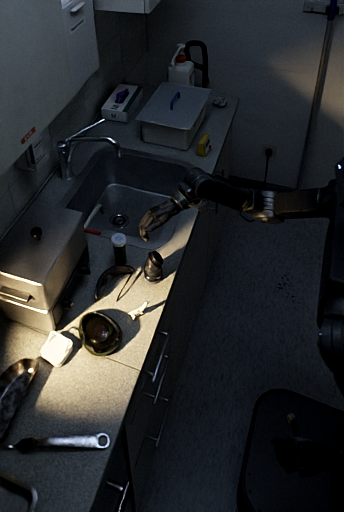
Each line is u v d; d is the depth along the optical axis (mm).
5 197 1605
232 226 2758
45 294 1216
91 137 1702
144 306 1319
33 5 985
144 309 1325
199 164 1880
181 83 2208
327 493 1477
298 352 2104
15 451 1073
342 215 1043
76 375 1209
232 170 3020
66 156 1801
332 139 2623
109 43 2237
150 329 1300
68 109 1944
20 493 1002
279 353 2107
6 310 1320
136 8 1697
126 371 1208
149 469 1673
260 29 2458
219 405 1944
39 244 1294
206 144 1908
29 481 1023
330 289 924
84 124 2115
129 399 1150
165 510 1667
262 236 2678
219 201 1343
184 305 1832
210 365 2085
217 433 1858
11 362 1251
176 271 1456
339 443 1572
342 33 2303
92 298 1397
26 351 1273
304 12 2323
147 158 1937
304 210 1282
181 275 1666
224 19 2508
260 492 1492
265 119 2727
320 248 2576
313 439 1604
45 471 1036
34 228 1303
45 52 1060
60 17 1098
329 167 2724
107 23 2179
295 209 1309
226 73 2672
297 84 2536
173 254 1512
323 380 1996
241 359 2097
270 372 2040
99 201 1997
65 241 1296
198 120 2039
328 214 1227
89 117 2154
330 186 1207
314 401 1705
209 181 1282
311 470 1136
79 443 1066
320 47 2382
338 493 1422
